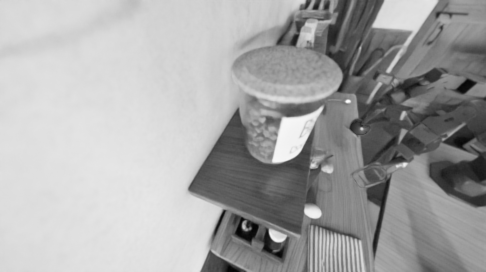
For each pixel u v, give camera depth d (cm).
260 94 17.5
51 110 9.5
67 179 11.2
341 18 144.9
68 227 12.0
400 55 169.5
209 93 26.0
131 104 14.1
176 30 16.6
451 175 70.1
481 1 142.6
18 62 8.0
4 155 8.4
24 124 8.7
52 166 10.2
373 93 225.3
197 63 21.2
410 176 75.0
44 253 11.0
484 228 60.8
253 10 34.2
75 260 13.1
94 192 13.1
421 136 41.7
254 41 39.8
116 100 12.9
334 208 59.4
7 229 9.1
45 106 9.3
